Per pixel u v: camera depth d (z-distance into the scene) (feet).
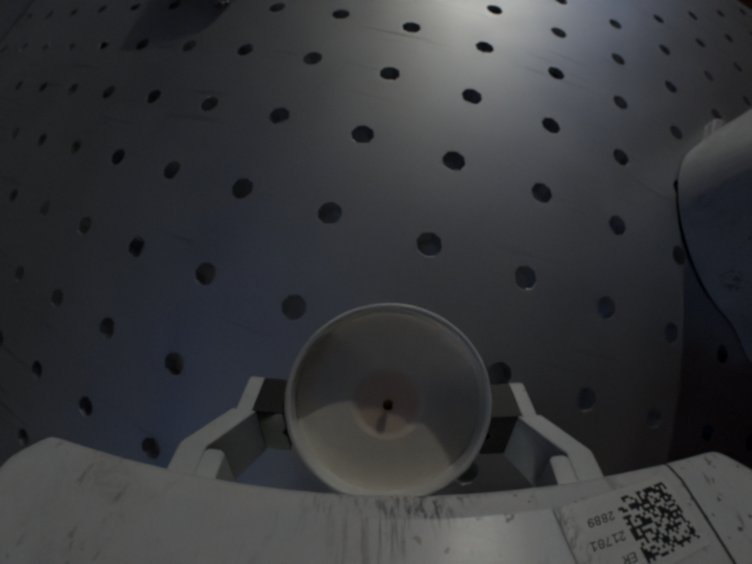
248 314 0.565
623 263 0.571
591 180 0.605
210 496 0.202
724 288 0.515
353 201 0.600
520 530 0.183
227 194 0.608
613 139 0.625
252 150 0.625
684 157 0.619
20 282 0.586
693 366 0.528
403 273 0.574
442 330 0.362
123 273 0.584
